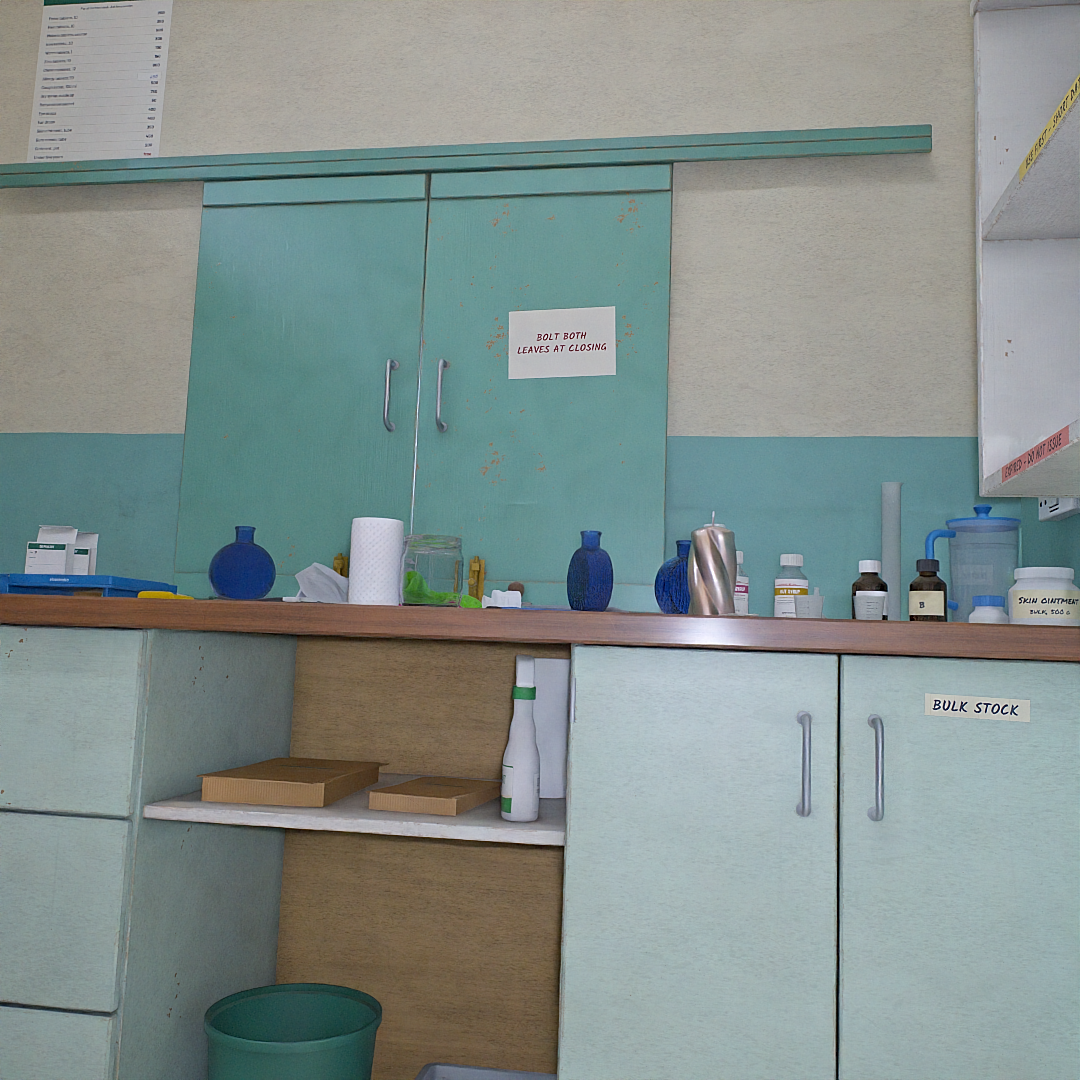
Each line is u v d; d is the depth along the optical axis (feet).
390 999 5.990
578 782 4.234
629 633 4.173
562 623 4.220
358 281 6.471
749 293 6.195
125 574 6.609
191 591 6.370
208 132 6.895
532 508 6.125
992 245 4.041
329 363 6.436
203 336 6.592
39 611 4.590
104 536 6.663
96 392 6.795
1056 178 3.514
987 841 3.967
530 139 6.531
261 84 6.876
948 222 6.061
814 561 5.950
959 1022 3.908
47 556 5.759
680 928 4.105
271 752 5.989
